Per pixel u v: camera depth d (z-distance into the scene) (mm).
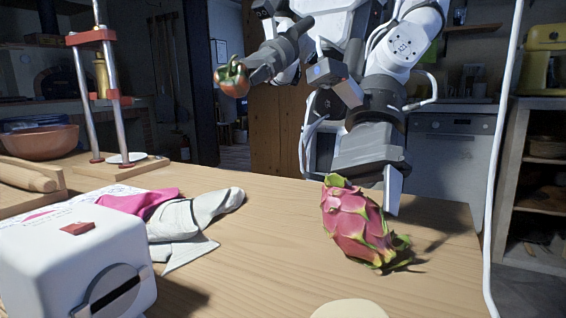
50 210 537
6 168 619
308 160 943
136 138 3617
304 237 419
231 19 5539
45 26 2808
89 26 3747
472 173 1605
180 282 330
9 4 3253
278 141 2361
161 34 3303
